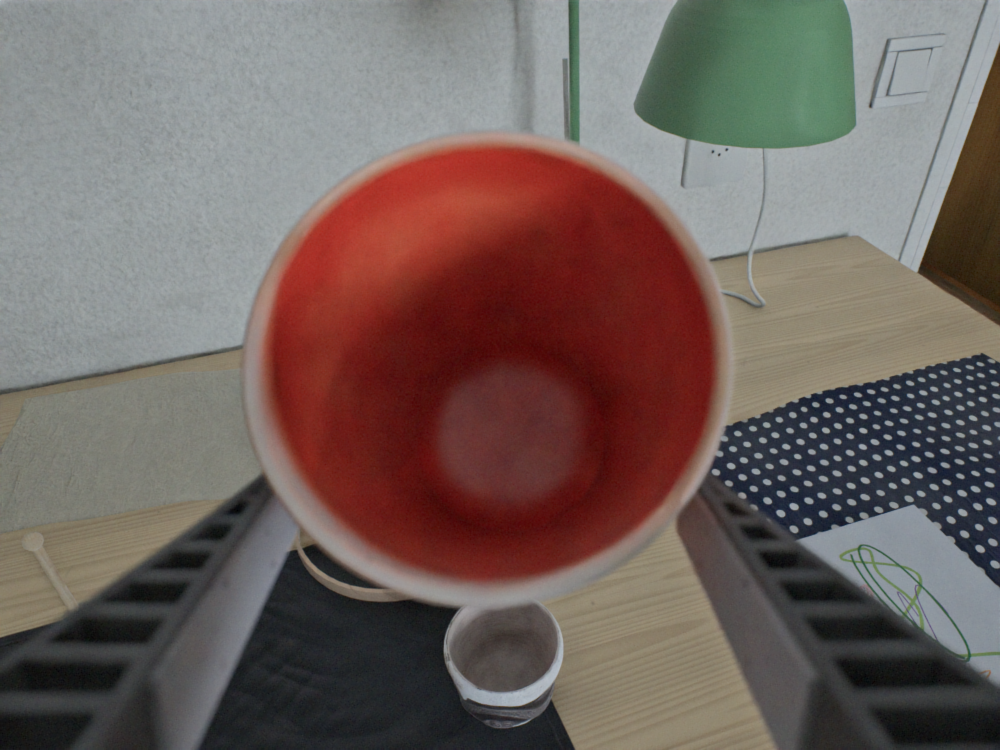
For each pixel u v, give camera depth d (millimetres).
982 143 2425
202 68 659
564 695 487
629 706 480
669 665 503
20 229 690
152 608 89
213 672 93
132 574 96
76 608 88
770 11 376
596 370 193
